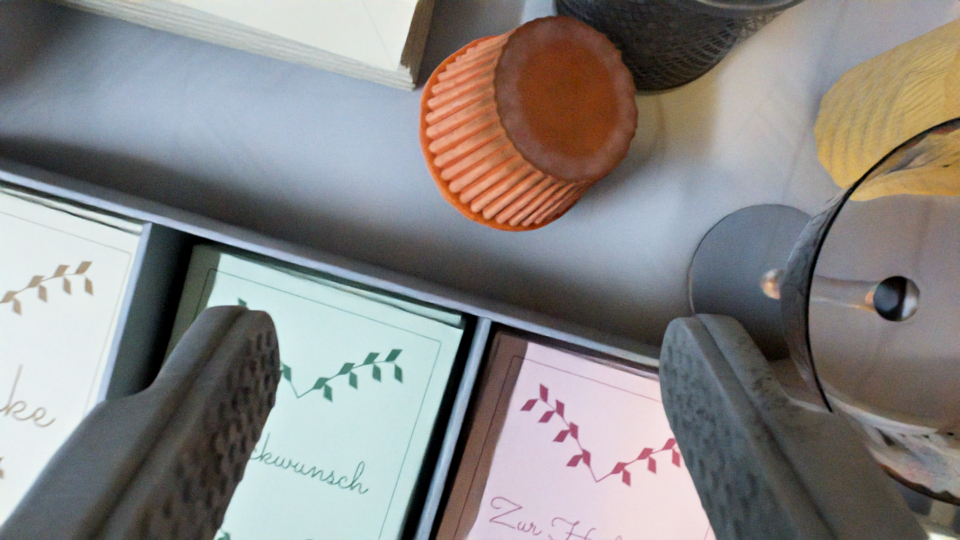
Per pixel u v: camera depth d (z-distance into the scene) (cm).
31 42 26.2
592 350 25.6
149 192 26.6
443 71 22.2
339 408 23.2
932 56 20.1
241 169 26.6
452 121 20.5
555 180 19.3
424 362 23.0
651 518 23.5
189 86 26.4
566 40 19.8
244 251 24.6
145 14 24.0
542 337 24.9
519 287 27.0
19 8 26.1
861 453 7.5
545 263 27.0
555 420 23.4
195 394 8.3
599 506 23.6
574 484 23.5
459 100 20.1
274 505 23.4
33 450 23.1
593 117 20.0
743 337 9.7
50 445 23.0
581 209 26.9
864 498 6.9
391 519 23.3
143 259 20.7
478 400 23.5
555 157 19.3
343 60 24.0
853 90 23.6
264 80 26.4
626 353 21.0
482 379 24.3
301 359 23.2
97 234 22.7
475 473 23.5
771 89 26.7
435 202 26.8
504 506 23.6
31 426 23.0
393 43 21.6
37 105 26.4
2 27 26.2
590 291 27.1
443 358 23.0
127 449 7.2
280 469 23.4
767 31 26.6
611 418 23.4
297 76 26.4
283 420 23.3
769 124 26.8
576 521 23.6
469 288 27.0
